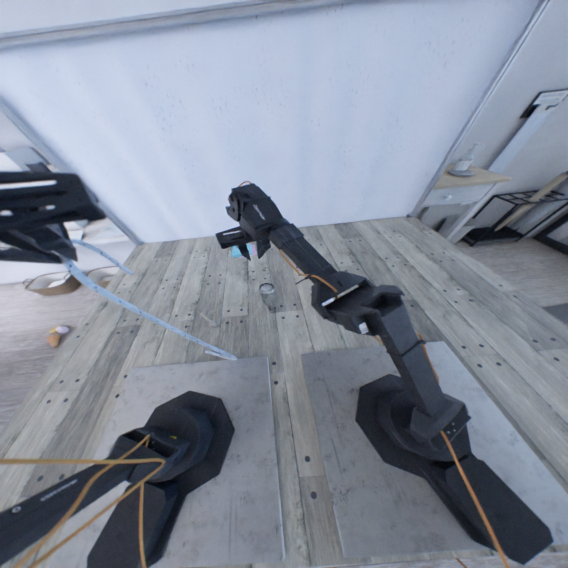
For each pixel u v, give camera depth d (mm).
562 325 555
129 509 332
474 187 1139
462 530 316
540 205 1697
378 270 780
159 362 581
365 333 256
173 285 822
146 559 309
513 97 1056
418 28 522
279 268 842
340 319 264
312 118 673
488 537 288
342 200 957
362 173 845
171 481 378
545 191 1366
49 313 1680
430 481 351
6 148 1066
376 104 649
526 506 298
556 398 437
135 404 493
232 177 822
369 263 814
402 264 792
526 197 1503
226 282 807
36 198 149
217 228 1051
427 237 908
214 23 492
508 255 1698
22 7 713
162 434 361
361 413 432
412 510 335
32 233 164
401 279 734
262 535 330
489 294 652
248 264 880
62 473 419
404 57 564
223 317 680
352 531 325
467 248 1811
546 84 1021
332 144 741
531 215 1765
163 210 940
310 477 382
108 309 755
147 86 579
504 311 602
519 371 482
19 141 1045
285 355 563
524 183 1521
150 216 957
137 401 498
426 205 1227
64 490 219
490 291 660
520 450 375
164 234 1059
